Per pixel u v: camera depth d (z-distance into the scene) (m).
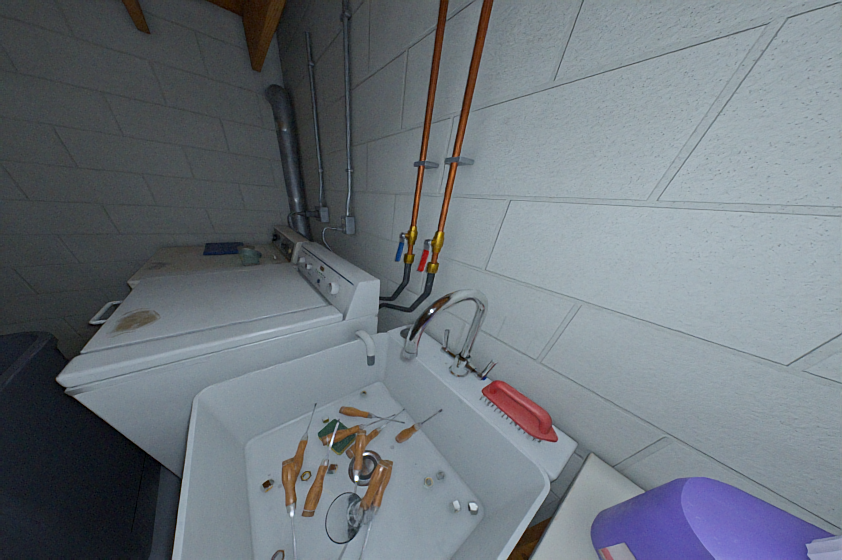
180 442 0.600
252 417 0.592
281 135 1.262
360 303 0.709
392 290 0.882
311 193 1.379
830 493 0.238
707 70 0.231
